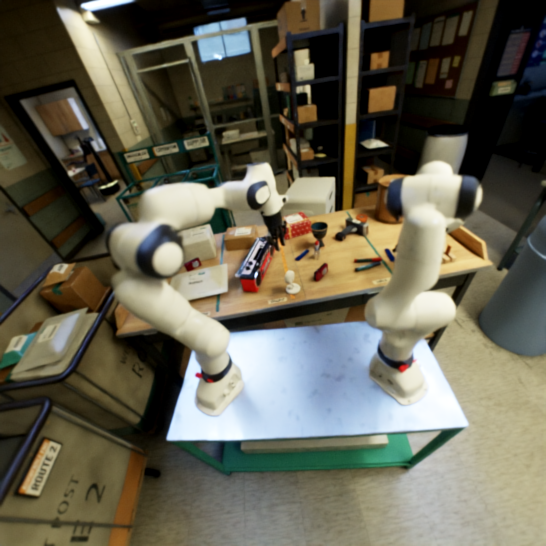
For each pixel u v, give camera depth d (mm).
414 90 3557
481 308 1900
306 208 1970
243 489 1265
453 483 1149
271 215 885
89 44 2932
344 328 1075
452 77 2836
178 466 1388
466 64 2621
